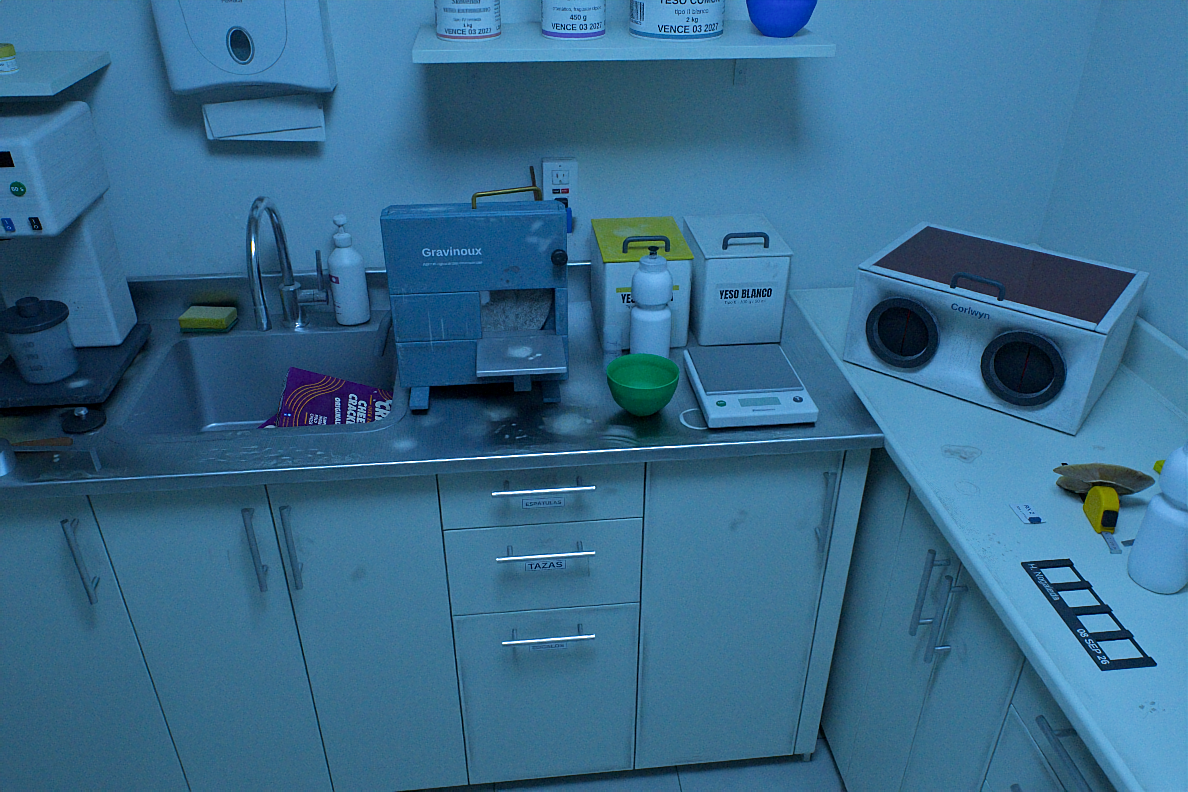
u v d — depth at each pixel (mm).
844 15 1773
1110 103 1804
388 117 1774
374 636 1684
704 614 1750
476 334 1590
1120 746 1001
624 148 1857
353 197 1845
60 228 1463
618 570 1669
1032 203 2021
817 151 1905
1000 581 1228
